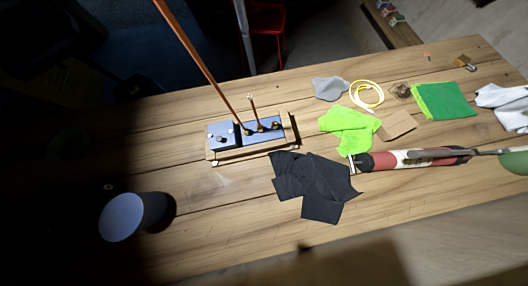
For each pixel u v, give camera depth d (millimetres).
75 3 1544
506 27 712
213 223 325
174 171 367
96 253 311
